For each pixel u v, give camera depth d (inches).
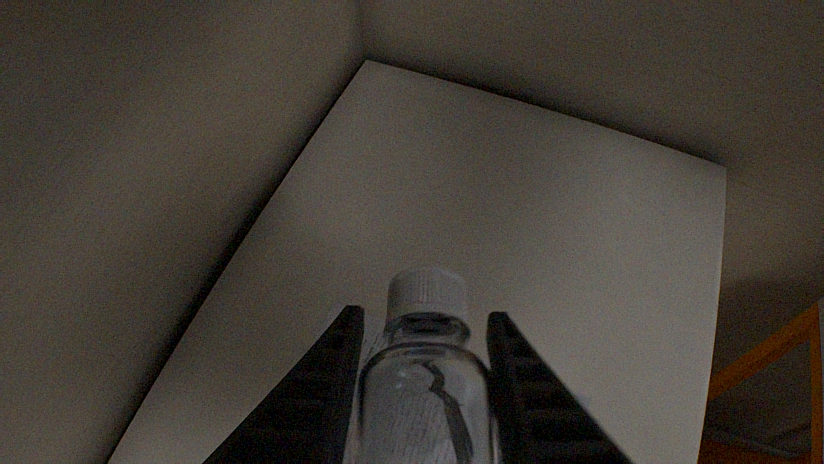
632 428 16.22
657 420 16.33
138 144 13.73
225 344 17.77
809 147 20.17
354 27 24.40
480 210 20.77
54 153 11.08
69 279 12.73
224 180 18.48
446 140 22.73
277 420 4.18
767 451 45.49
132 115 13.14
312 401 4.17
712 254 19.70
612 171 21.88
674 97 21.39
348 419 4.63
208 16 14.60
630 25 19.61
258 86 18.51
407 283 5.44
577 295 18.80
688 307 18.50
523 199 21.07
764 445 45.17
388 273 19.28
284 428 4.21
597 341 17.85
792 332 24.06
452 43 23.86
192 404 16.63
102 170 12.75
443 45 24.15
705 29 18.35
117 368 15.72
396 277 5.57
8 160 9.91
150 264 15.91
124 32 11.85
